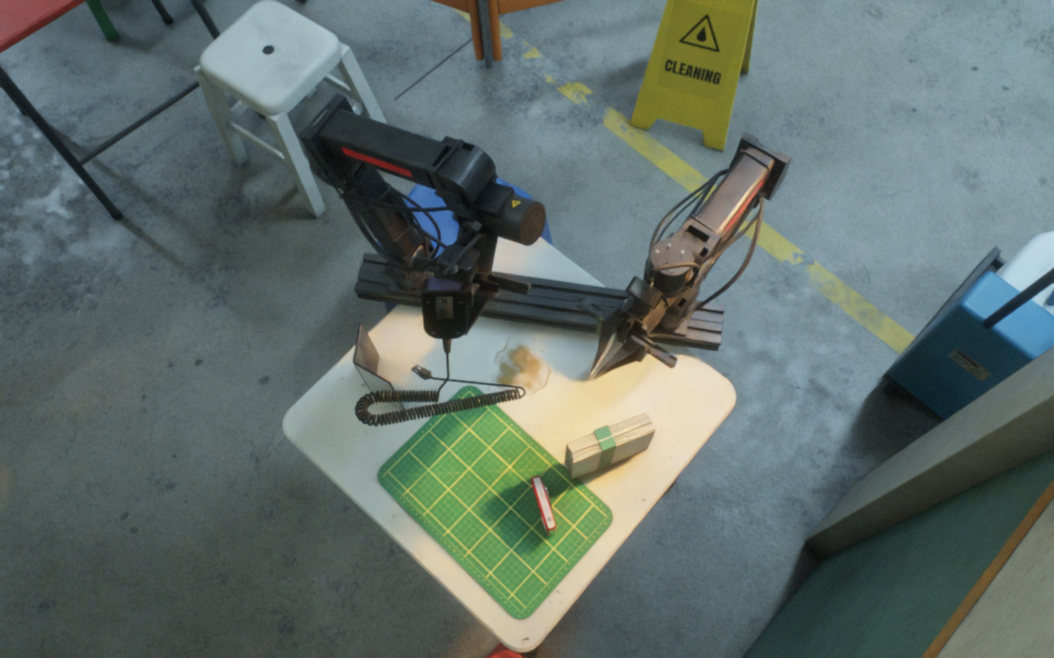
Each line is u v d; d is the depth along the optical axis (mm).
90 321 2392
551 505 1413
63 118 2677
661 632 2043
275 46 2215
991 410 1332
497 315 1582
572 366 1557
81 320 2393
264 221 2518
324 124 1183
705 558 2112
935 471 1407
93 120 2673
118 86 2726
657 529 2142
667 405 1525
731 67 2370
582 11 2832
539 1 2538
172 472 2214
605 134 2631
